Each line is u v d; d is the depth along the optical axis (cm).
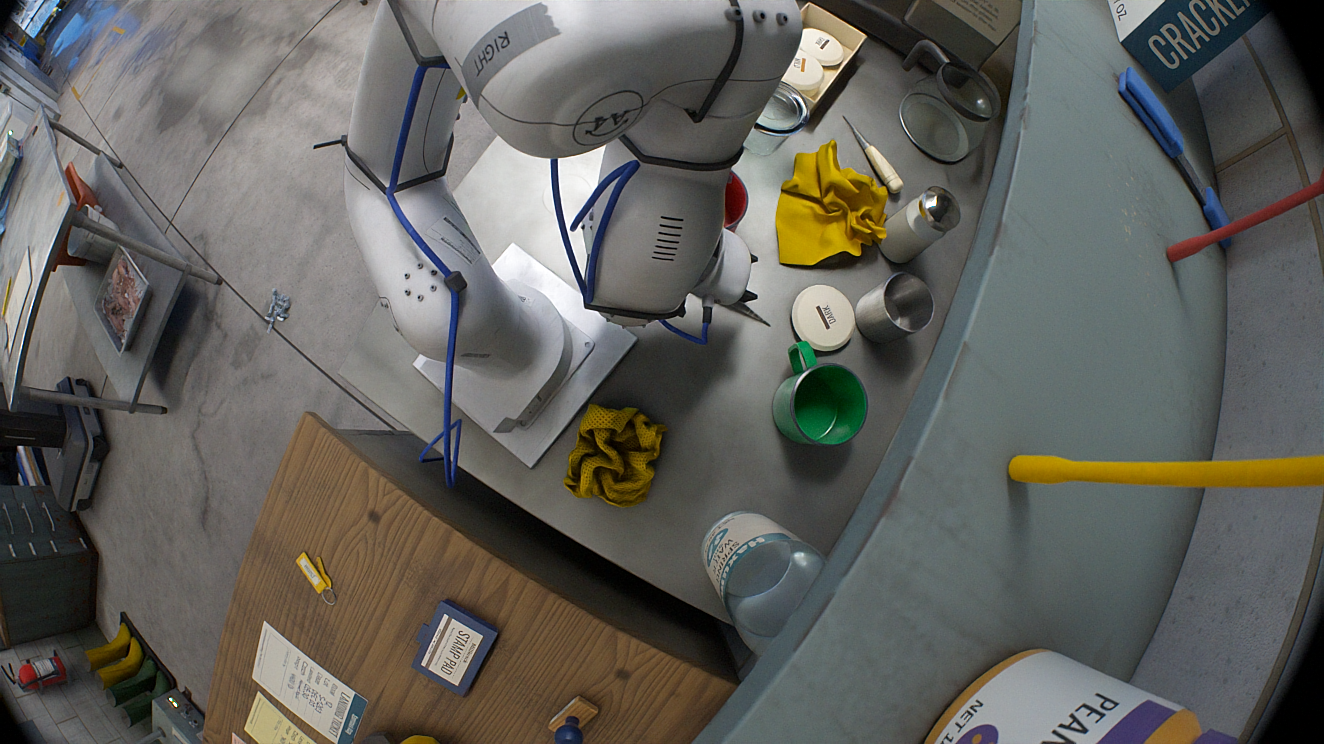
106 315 122.1
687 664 54.0
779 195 61.5
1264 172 10.7
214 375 144.5
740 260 45.8
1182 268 15.2
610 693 53.2
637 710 52.9
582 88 15.4
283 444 142.0
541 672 53.5
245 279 149.4
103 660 99.0
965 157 63.3
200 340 146.1
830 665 13.0
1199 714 6.3
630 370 58.4
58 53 195.7
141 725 98.4
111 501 135.0
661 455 57.2
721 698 53.2
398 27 20.1
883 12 59.4
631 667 53.8
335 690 51.7
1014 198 15.2
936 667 12.9
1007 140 16.8
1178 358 14.5
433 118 28.3
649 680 53.5
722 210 30.1
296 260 150.4
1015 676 11.2
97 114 166.4
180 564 133.7
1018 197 15.2
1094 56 17.0
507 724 52.2
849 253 60.7
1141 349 14.5
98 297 118.9
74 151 162.8
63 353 143.5
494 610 54.4
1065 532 13.5
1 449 98.4
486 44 14.7
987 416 14.1
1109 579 13.2
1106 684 8.1
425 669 51.4
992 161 63.5
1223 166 15.8
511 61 14.5
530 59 14.3
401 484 58.2
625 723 52.6
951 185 62.5
